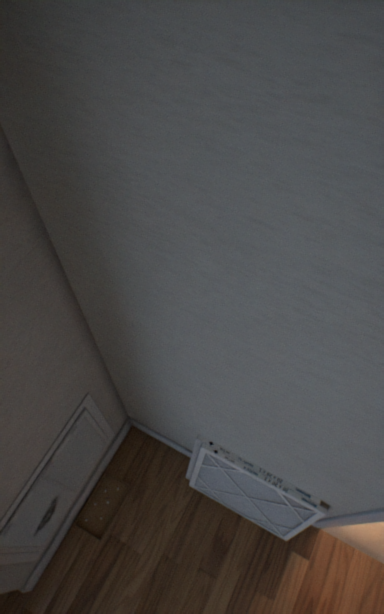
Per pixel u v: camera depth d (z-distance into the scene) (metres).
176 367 1.057
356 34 0.290
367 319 0.534
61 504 1.563
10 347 0.850
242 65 0.350
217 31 0.337
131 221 0.627
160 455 1.955
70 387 1.208
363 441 0.847
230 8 0.318
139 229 0.634
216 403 1.130
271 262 0.540
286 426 1.002
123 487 1.877
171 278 0.705
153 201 0.562
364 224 0.418
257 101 0.370
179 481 1.894
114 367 1.364
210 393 1.087
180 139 0.450
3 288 0.753
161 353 1.029
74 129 0.523
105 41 0.397
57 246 0.832
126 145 0.500
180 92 0.402
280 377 0.801
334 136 0.360
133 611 1.636
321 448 1.003
